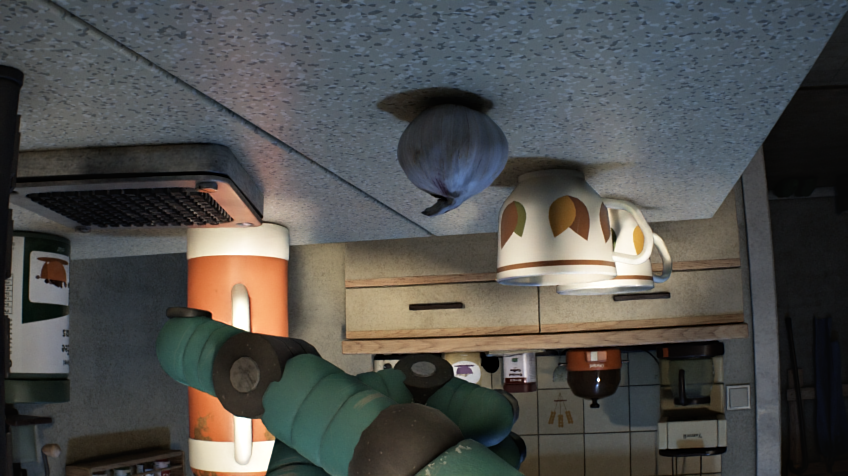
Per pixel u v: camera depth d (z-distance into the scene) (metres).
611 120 0.382
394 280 2.066
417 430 0.127
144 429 1.897
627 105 0.358
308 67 0.301
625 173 0.500
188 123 0.365
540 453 2.463
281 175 0.481
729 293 1.843
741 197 2.413
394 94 0.338
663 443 1.887
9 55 0.262
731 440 2.318
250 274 0.626
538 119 0.379
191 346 0.150
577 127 0.394
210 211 0.476
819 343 3.970
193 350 0.149
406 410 0.131
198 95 0.329
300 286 2.759
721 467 2.311
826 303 4.029
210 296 0.620
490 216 0.648
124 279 1.871
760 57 0.292
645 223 0.472
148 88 0.313
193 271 0.634
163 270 2.055
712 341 1.896
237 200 0.455
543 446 2.464
